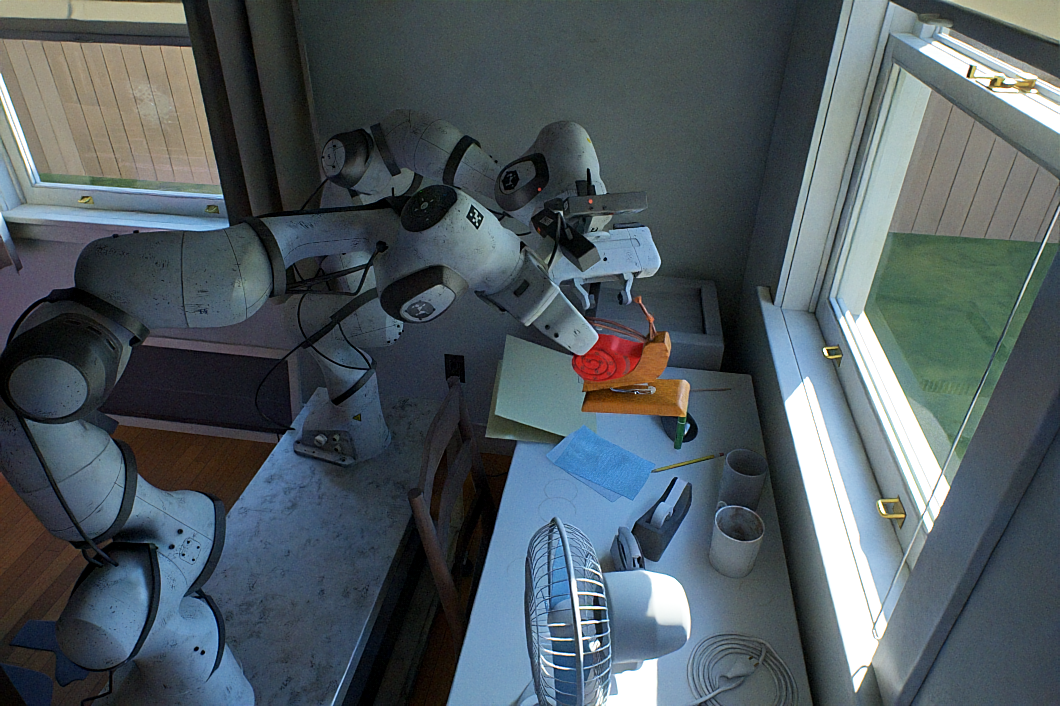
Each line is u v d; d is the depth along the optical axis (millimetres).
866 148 1307
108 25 2007
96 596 840
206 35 1869
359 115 2016
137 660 927
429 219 788
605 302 1989
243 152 1953
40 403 706
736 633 1120
